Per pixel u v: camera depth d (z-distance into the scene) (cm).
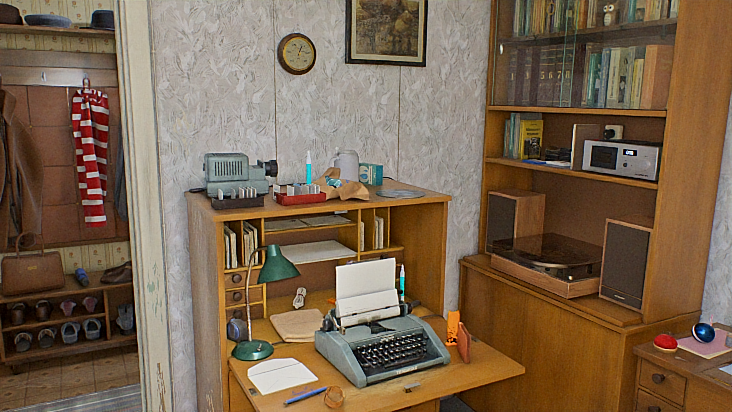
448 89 238.9
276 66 201.8
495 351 173.0
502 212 246.6
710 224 192.8
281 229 197.0
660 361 165.8
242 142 201.3
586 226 241.3
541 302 215.1
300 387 150.0
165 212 193.1
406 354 166.6
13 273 298.6
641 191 216.5
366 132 224.1
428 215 202.0
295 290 220.5
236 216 158.2
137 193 187.3
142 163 185.6
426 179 242.0
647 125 212.0
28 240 316.4
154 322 196.9
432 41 230.9
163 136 188.3
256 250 159.9
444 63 235.6
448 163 245.9
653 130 210.0
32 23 290.8
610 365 188.9
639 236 187.1
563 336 206.5
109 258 348.6
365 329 166.5
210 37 189.6
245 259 191.0
